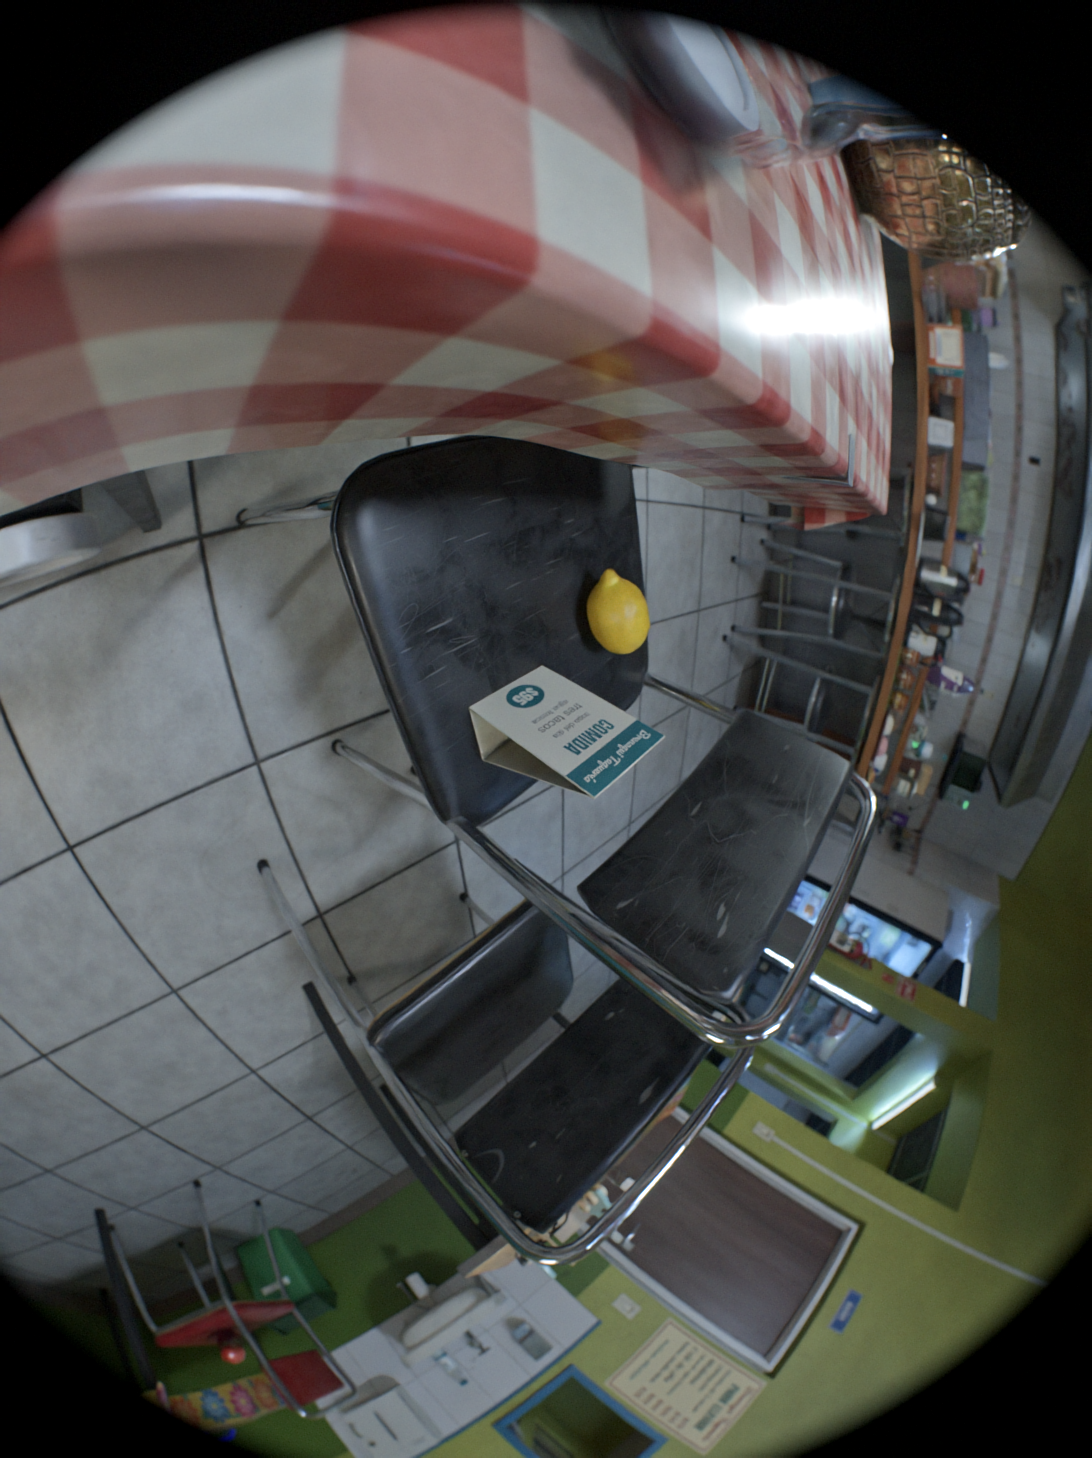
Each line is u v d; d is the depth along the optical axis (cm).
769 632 177.6
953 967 323.3
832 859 352.8
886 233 15.8
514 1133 41.0
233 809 71.3
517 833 131.1
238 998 81.4
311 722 77.7
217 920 74.0
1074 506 144.5
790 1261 107.0
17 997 42.6
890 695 158.1
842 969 247.0
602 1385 69.6
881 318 24.7
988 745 269.9
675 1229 136.2
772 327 10.1
